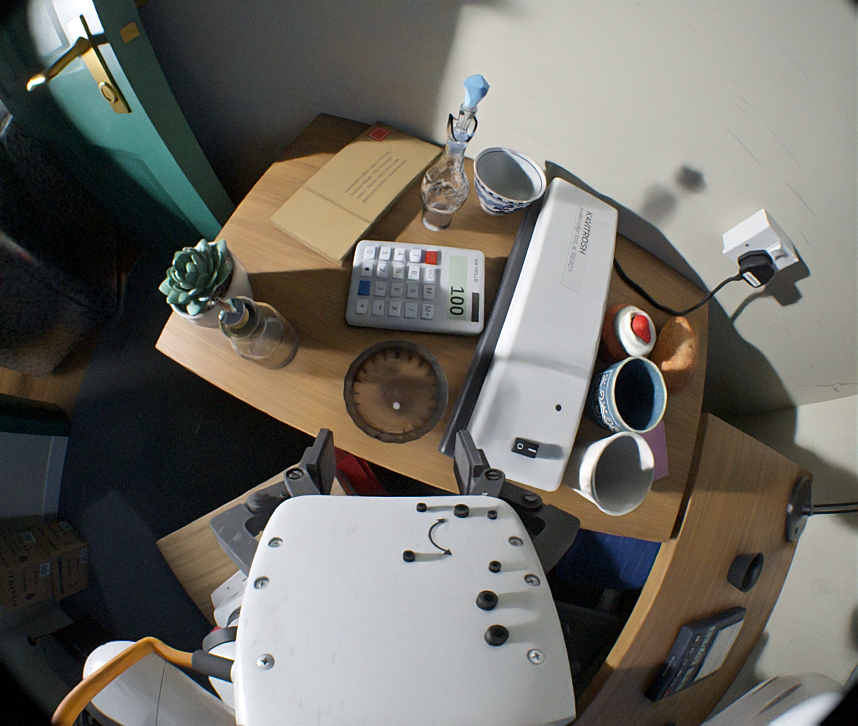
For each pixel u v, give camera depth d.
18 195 0.331
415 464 0.314
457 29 0.243
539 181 0.354
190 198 0.394
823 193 0.168
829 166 0.137
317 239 0.343
